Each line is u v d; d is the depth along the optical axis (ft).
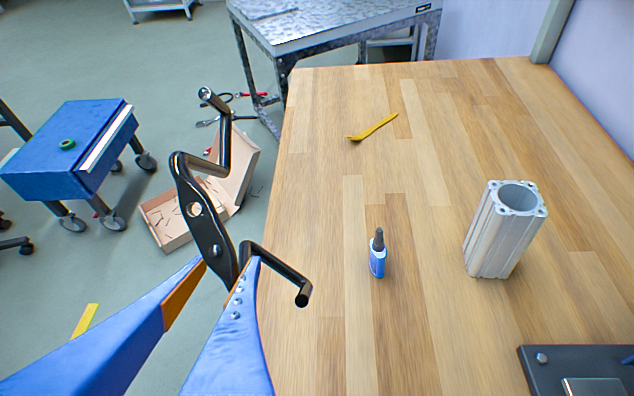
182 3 12.191
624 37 2.365
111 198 6.547
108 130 5.468
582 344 1.506
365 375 1.541
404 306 1.743
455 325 1.661
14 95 9.612
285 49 4.769
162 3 12.230
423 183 2.309
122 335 0.342
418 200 2.211
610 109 2.511
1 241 5.548
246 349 0.322
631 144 2.337
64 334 4.782
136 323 0.362
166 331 0.415
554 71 3.165
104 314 4.942
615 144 2.431
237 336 0.341
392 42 8.725
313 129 2.802
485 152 2.471
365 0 5.499
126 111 5.815
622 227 1.966
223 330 0.351
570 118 2.663
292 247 2.035
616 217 2.015
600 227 1.977
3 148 7.915
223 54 10.430
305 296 0.628
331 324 1.708
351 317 1.725
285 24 5.069
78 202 6.537
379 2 5.398
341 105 3.008
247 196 6.327
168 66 10.148
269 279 1.902
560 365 1.454
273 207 2.259
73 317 4.945
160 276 5.304
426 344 1.612
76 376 0.287
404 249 1.971
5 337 4.814
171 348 4.545
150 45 11.275
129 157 7.357
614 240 1.913
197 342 4.575
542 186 2.217
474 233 1.739
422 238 2.013
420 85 3.136
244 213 6.052
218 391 0.272
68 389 0.274
